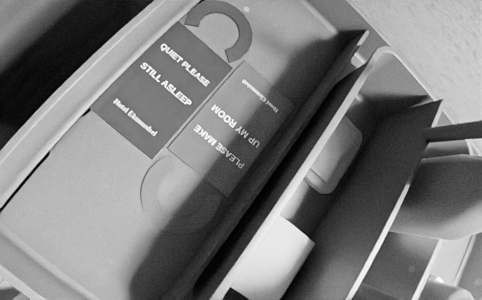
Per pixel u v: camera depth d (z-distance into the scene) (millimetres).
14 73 509
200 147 319
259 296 276
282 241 291
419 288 280
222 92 335
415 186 288
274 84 361
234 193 327
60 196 268
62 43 586
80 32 617
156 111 308
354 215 305
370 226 272
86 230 272
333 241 304
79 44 649
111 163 289
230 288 307
